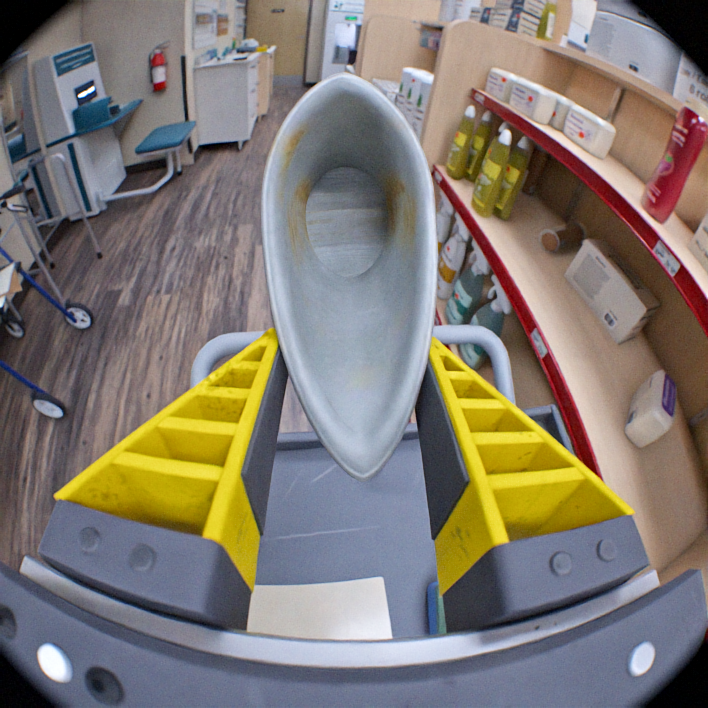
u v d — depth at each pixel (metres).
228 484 0.053
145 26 1.342
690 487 0.401
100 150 1.828
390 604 0.282
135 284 1.646
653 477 0.416
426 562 0.310
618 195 0.389
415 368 0.090
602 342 0.583
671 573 0.277
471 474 0.059
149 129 2.153
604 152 0.498
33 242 1.544
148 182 2.337
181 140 1.848
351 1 3.012
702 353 0.460
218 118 2.433
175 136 1.863
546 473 0.058
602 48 0.419
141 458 0.055
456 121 0.827
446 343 0.436
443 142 0.887
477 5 0.868
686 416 0.505
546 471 0.059
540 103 0.535
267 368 0.084
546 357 0.563
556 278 0.680
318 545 0.313
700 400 0.465
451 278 1.006
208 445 0.066
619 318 0.569
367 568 0.303
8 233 1.251
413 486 0.358
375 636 0.261
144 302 1.579
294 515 0.328
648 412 0.409
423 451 0.090
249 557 0.062
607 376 0.532
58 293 1.317
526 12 0.598
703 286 0.278
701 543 0.295
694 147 0.233
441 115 0.811
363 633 0.262
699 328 0.465
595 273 0.604
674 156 0.277
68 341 1.389
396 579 0.298
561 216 0.898
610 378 0.530
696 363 0.479
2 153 0.957
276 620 0.261
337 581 0.293
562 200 0.876
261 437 0.071
